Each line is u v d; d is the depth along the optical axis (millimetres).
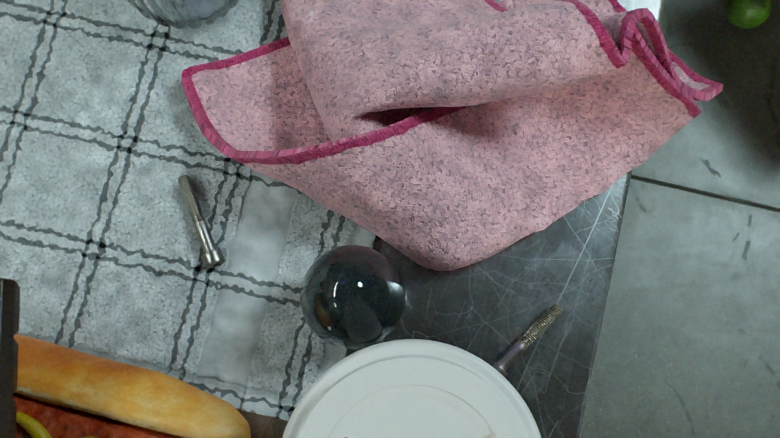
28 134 413
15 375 322
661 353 1266
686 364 1264
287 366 394
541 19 358
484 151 398
